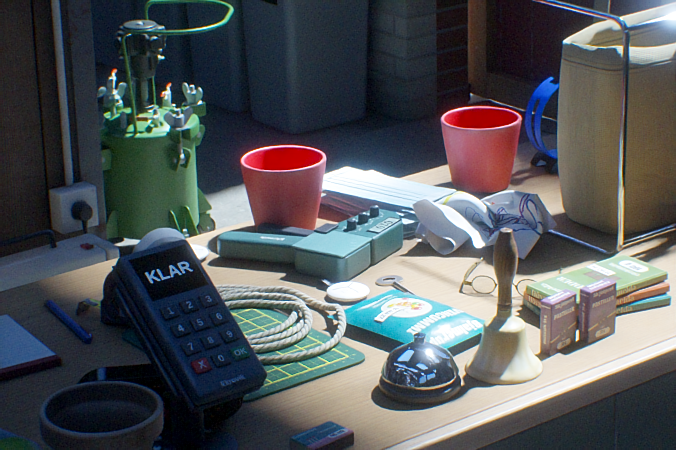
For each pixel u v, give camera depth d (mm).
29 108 3719
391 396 1978
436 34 5953
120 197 4790
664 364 2091
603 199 2390
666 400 2114
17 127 3713
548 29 5878
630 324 2154
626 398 2069
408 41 5888
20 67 3683
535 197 2385
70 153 3781
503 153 2552
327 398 1991
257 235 2356
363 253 2310
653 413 2105
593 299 2091
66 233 3847
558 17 5830
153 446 1887
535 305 2185
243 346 1819
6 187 3733
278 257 2335
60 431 1711
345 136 5853
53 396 1776
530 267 2322
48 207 3811
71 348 2126
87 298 2218
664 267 2313
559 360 2067
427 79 5979
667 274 2212
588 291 2086
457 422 1932
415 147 5736
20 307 2240
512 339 2015
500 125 2617
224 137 5871
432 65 5976
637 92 2343
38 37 3688
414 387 1963
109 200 4823
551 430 2006
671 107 2378
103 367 1909
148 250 1849
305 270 2307
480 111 2623
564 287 2174
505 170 2569
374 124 5961
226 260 2367
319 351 2082
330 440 1868
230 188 5424
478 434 1934
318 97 5881
